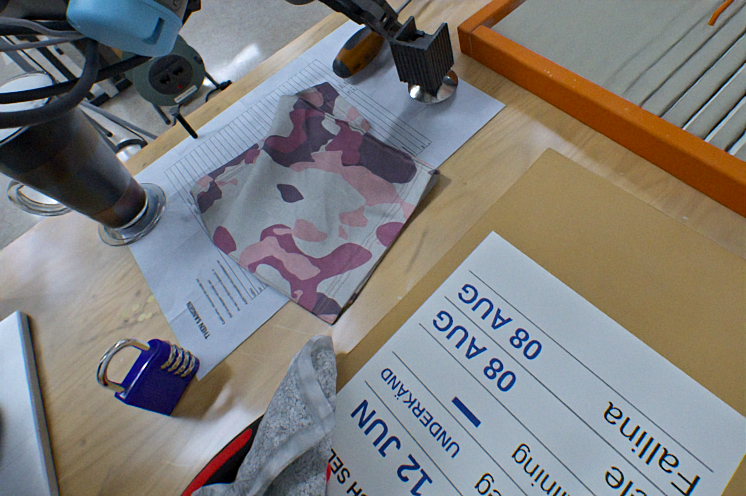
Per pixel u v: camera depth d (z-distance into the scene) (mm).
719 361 282
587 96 388
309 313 361
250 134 494
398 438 293
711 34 433
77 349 384
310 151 440
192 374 346
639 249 333
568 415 281
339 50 547
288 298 371
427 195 403
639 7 448
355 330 345
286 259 383
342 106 485
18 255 461
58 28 302
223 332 365
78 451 333
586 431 274
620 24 440
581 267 334
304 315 361
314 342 307
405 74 440
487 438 283
